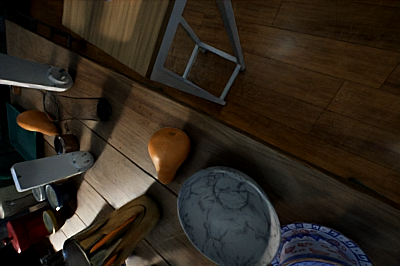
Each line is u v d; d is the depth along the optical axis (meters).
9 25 0.477
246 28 0.870
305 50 0.763
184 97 1.126
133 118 0.281
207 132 0.215
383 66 0.651
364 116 0.700
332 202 0.160
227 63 0.947
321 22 0.720
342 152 0.756
